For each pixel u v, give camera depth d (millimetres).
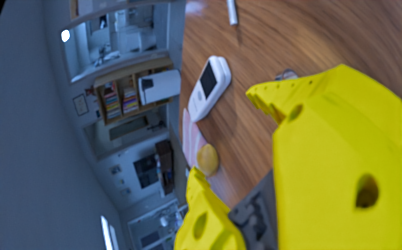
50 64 1171
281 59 144
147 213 4758
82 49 2564
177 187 4651
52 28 921
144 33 3227
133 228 5732
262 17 146
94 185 2843
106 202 3454
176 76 2248
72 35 2062
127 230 4231
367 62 59
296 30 116
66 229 1141
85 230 1712
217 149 321
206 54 271
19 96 445
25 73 517
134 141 3429
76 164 2047
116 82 2231
